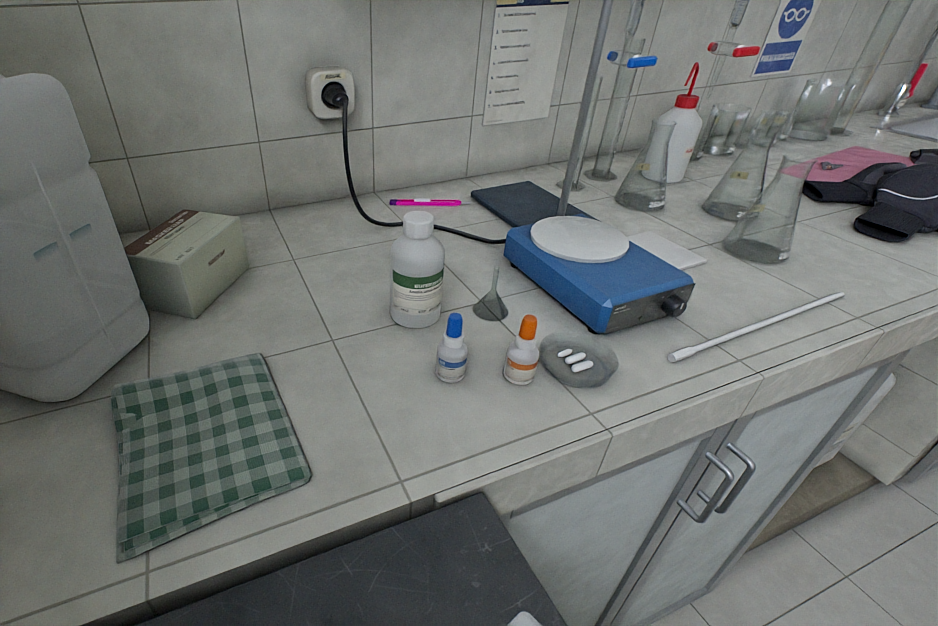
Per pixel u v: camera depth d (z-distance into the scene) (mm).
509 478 413
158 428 445
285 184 843
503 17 825
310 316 596
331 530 370
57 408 477
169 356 538
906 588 1142
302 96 776
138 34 656
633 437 460
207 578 343
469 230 782
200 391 471
